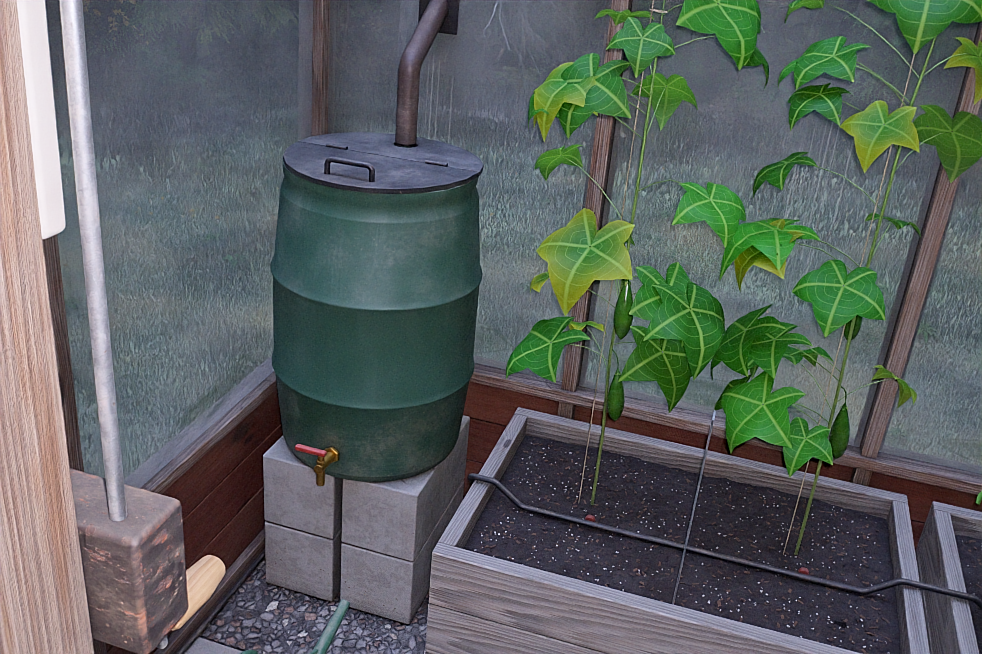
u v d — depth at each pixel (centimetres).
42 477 51.1
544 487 233.1
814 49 166.2
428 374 213.5
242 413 230.6
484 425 268.6
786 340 191.7
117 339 547.6
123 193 775.7
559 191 858.4
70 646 56.5
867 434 232.7
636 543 216.0
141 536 55.1
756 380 192.0
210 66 1228.2
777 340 193.1
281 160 886.0
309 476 228.4
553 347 206.0
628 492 233.0
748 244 176.8
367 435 215.8
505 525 217.3
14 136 44.2
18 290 46.5
